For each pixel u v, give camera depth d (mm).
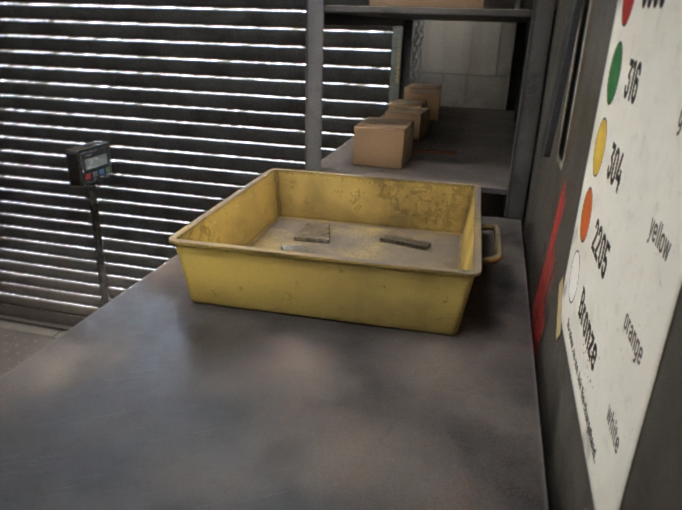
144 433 517
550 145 692
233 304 742
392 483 469
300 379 602
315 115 1185
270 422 536
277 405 560
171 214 3139
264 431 524
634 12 406
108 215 3247
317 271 690
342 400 570
